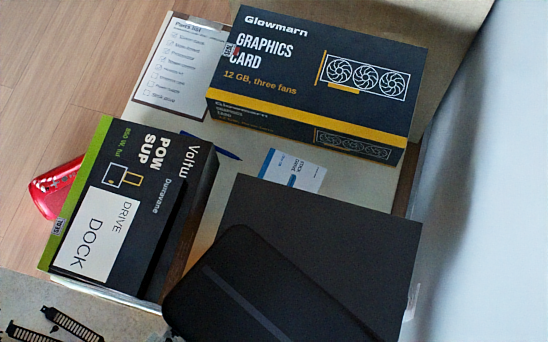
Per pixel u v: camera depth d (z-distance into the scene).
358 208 0.918
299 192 0.930
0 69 1.862
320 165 1.117
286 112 1.048
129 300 1.026
